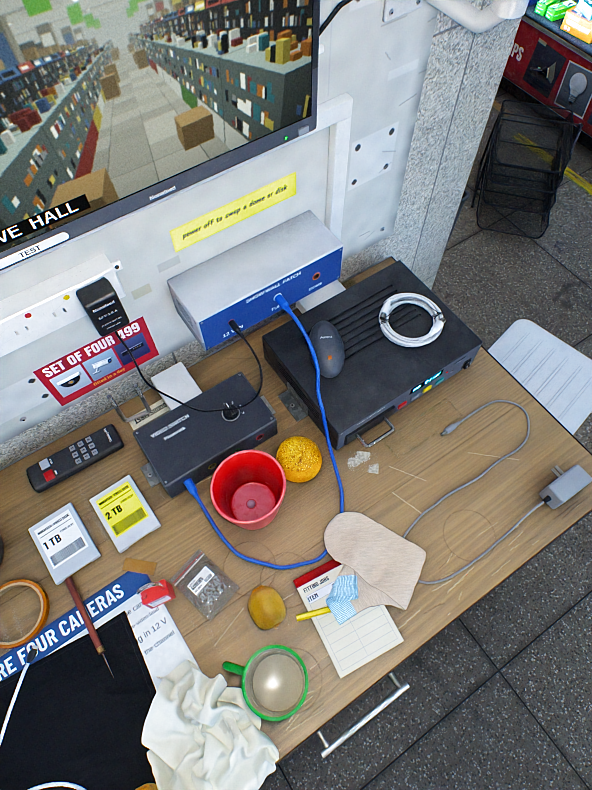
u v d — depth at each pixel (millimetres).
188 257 761
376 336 905
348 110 706
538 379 1350
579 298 2026
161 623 761
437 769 1339
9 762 685
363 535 813
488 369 954
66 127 460
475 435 894
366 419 846
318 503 841
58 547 803
